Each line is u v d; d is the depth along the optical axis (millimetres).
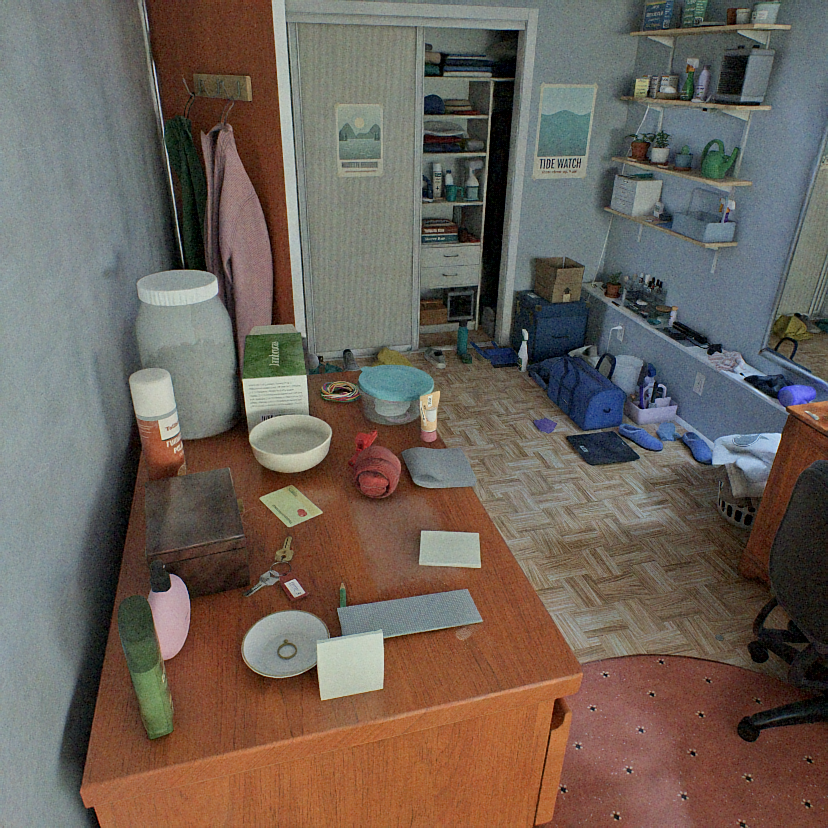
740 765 1896
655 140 3943
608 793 1817
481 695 646
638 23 3969
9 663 510
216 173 1829
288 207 1813
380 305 4400
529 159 4175
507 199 4326
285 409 1074
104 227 1096
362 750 638
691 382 3626
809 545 1707
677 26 3652
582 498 3073
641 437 3486
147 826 607
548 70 3956
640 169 4135
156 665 562
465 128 4714
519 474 3245
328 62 3660
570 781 1846
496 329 4762
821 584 1658
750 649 2234
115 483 959
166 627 640
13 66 694
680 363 3700
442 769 687
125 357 1154
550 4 3791
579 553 2724
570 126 4147
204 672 665
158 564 643
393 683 657
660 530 2869
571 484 3175
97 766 575
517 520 2916
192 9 1888
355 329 4431
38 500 619
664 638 2324
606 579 2588
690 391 3642
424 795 700
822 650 1659
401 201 4119
